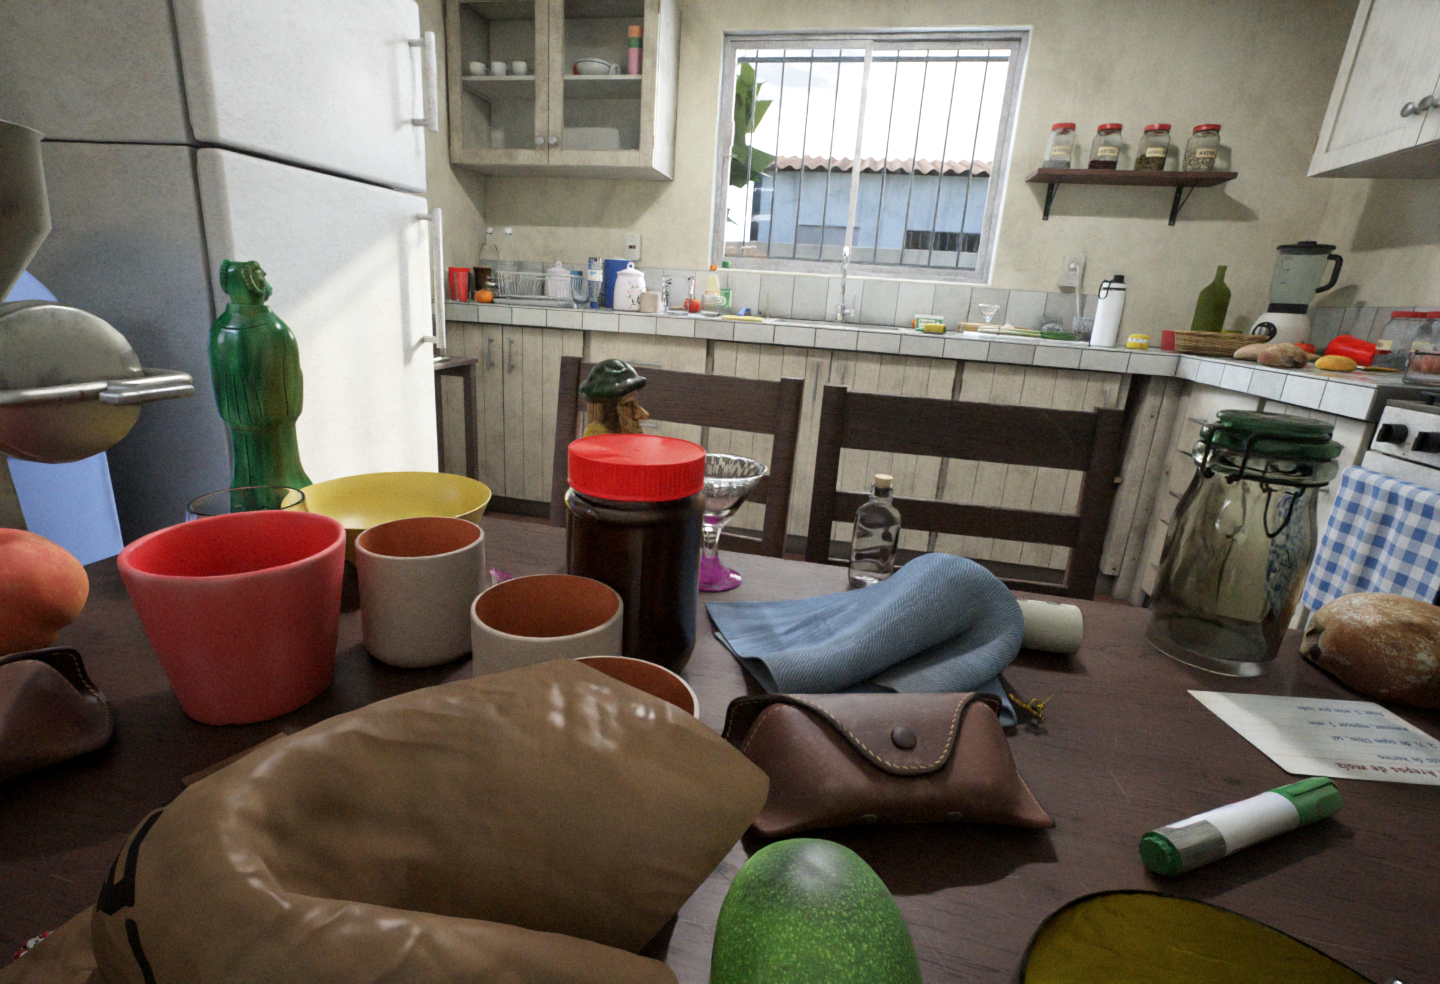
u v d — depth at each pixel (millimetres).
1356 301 2284
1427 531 1146
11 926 254
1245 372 1820
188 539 398
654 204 3028
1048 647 497
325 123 1355
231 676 355
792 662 417
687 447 431
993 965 262
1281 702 459
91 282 1269
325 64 1337
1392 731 434
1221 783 374
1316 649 503
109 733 345
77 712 346
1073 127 2489
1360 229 2309
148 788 323
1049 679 471
